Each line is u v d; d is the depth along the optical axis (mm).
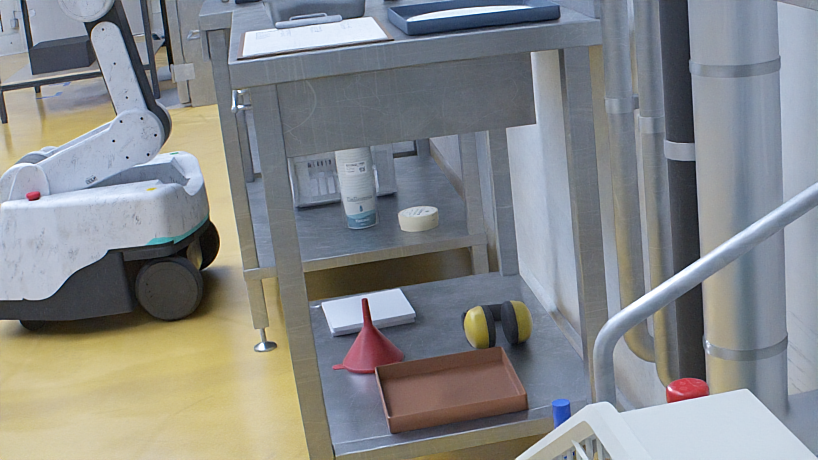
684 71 1416
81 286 3221
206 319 3353
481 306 2338
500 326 2464
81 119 6516
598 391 1095
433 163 3973
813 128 1347
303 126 1833
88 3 3144
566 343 2363
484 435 2036
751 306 1303
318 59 1736
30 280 3220
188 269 3303
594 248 1998
